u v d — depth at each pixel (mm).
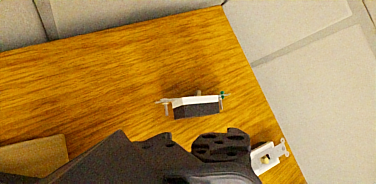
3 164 172
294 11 325
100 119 228
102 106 231
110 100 237
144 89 258
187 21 312
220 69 323
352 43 282
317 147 390
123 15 291
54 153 190
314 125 377
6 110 192
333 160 375
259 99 348
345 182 373
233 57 341
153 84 265
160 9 326
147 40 275
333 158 373
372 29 261
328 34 302
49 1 201
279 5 340
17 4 183
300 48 341
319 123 367
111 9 263
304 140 407
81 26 269
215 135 76
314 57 329
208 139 72
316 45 320
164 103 243
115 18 289
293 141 429
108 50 248
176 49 293
